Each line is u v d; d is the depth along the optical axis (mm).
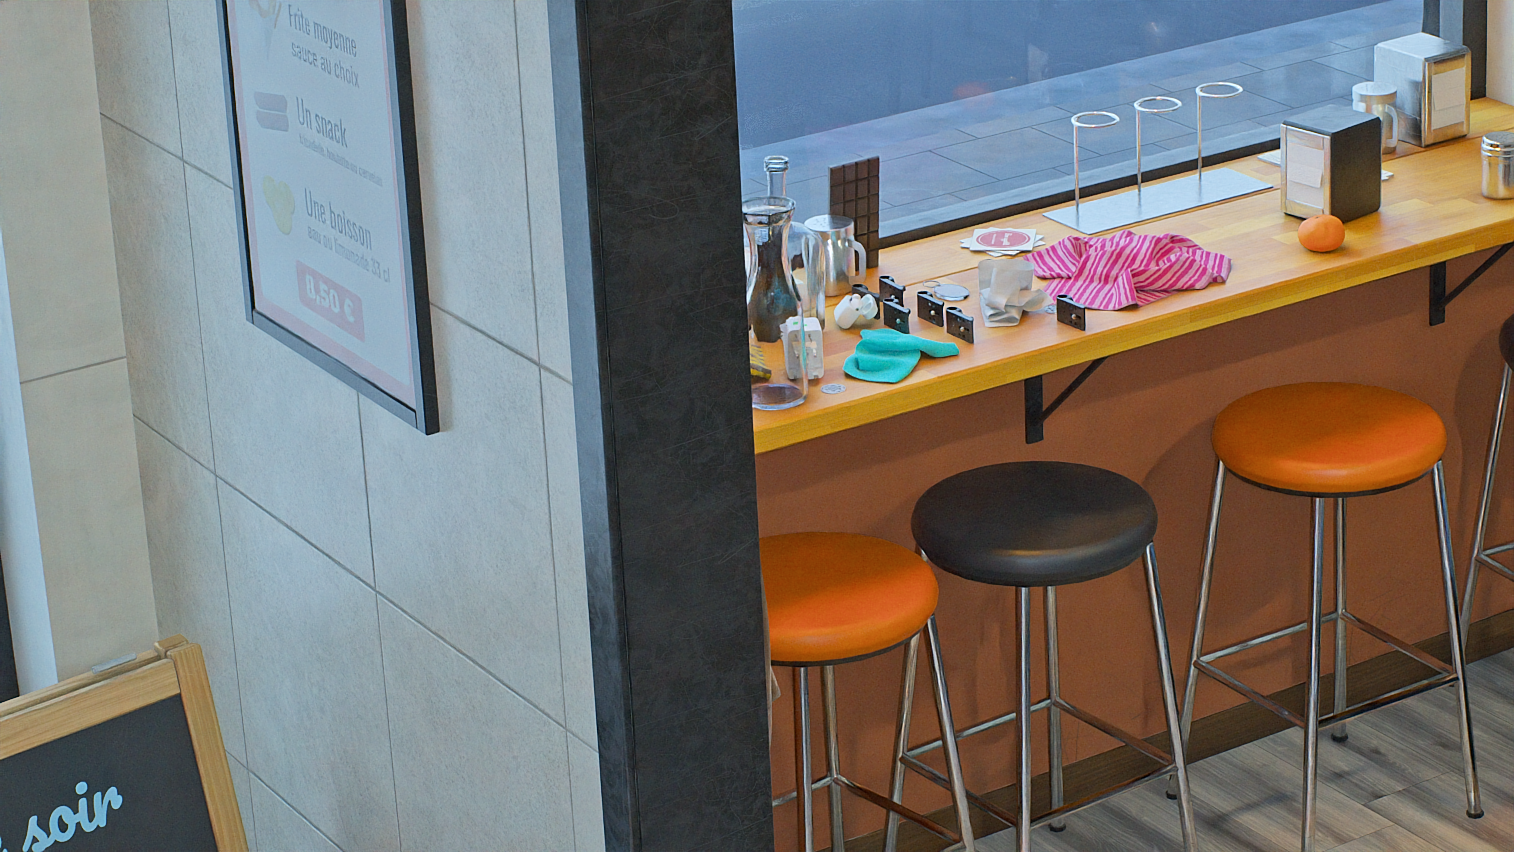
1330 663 6279
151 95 4628
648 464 3803
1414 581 6330
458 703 4262
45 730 4484
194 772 4619
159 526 4961
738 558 3898
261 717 4806
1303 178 5720
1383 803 6006
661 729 3910
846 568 5327
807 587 5273
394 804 4495
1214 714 6162
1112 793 5563
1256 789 6073
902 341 5271
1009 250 5677
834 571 5320
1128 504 5497
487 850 4291
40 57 4729
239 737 4892
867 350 5277
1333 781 6085
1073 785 6038
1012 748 5951
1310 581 5666
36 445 4886
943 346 5280
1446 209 5778
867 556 5362
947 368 5246
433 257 4039
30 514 4934
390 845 4537
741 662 3940
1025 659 5410
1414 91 6041
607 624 3862
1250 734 6219
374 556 4367
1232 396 5983
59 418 4892
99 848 4540
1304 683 6253
